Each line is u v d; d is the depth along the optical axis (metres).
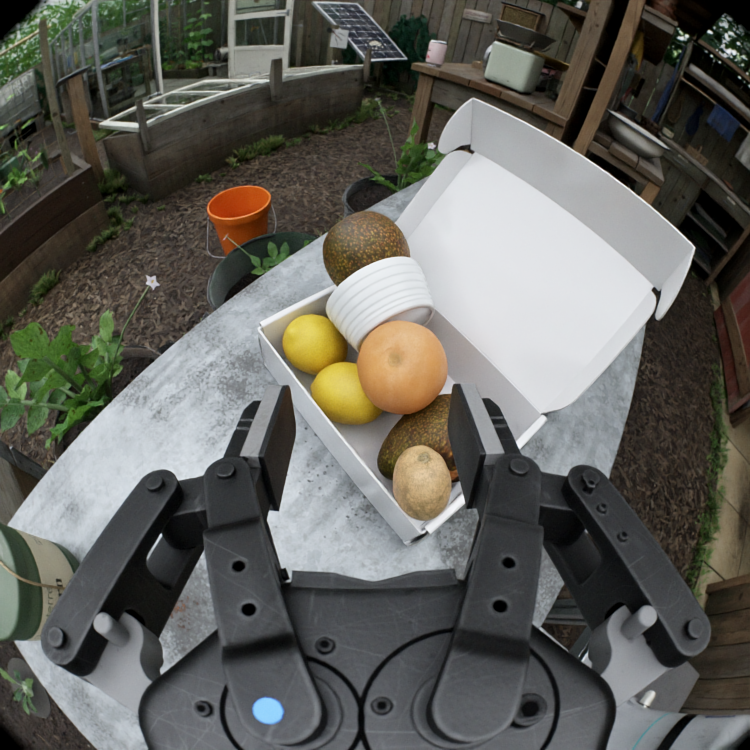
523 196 0.278
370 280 0.265
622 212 0.208
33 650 0.155
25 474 0.581
